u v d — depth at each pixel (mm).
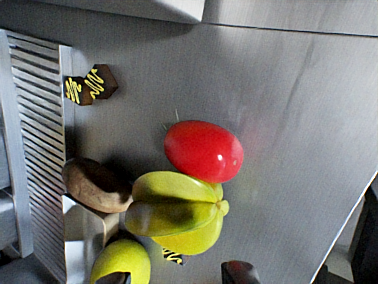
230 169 152
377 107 135
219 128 160
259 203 190
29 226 456
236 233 211
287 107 160
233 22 166
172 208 168
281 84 158
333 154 152
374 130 138
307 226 173
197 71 191
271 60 158
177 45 196
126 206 256
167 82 211
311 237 174
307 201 169
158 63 212
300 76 151
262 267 204
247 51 165
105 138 285
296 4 144
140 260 258
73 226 346
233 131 187
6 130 361
